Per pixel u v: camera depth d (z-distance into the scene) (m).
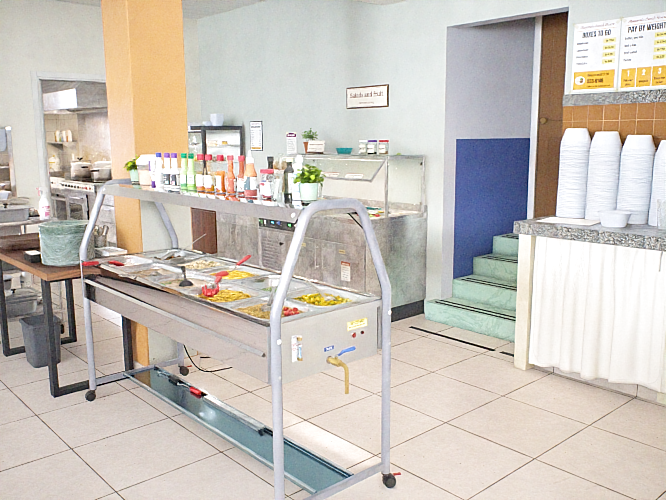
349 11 5.710
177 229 3.983
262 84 6.792
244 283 3.007
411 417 3.450
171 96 3.855
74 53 6.720
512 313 4.885
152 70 3.757
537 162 5.854
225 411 3.277
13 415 3.518
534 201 5.921
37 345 4.200
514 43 5.564
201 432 3.296
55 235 3.661
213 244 6.605
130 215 3.897
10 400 3.719
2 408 3.610
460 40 5.082
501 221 5.758
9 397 3.763
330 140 6.098
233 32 7.075
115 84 3.838
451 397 3.708
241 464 2.971
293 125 6.486
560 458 3.000
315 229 5.265
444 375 4.047
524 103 5.773
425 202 5.316
